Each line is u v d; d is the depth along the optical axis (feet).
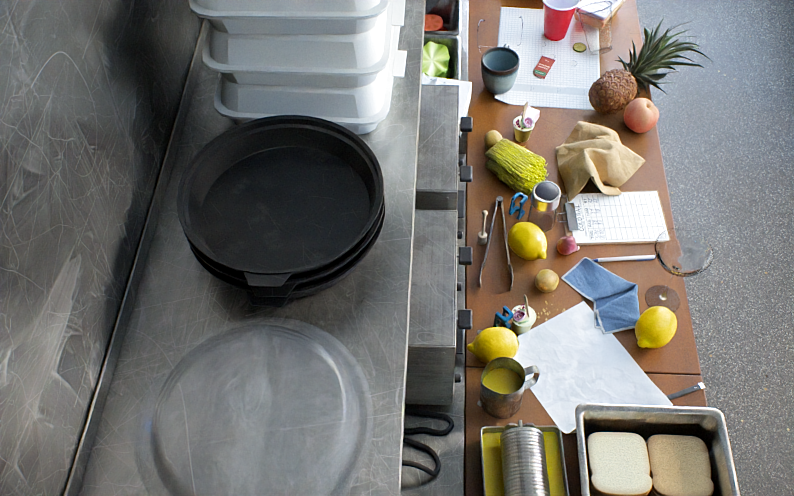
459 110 6.286
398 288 3.111
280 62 3.233
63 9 2.501
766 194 10.074
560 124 6.805
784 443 8.238
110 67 2.848
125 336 2.996
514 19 7.571
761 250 9.592
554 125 6.798
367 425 2.792
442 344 4.682
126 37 2.983
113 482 2.685
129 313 3.032
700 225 9.805
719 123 10.765
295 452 2.738
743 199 10.030
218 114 3.645
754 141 10.578
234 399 2.850
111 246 2.890
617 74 6.675
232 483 2.679
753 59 11.459
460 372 5.488
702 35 11.756
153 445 2.756
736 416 8.401
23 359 2.314
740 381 8.626
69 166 2.557
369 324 3.020
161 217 3.312
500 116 6.861
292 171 3.268
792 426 8.341
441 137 5.612
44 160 2.400
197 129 3.592
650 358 5.546
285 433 2.777
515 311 5.521
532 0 7.728
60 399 2.544
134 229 3.098
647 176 6.474
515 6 7.679
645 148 6.645
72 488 2.616
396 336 2.990
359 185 3.225
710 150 10.494
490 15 7.608
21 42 2.263
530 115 6.746
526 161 6.292
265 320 3.032
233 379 2.894
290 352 2.954
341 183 3.231
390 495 2.653
